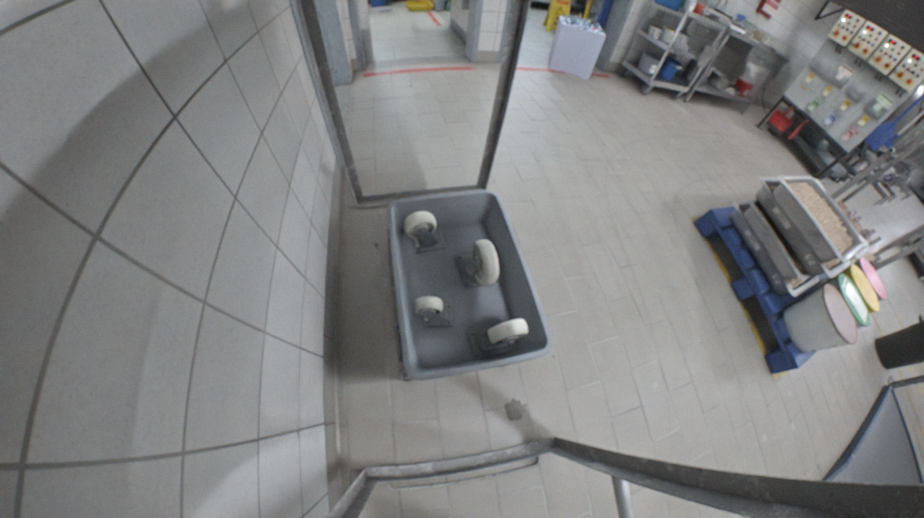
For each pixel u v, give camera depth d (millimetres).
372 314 950
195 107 308
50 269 119
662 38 1644
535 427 715
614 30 1819
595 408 723
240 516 252
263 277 491
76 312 137
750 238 826
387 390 806
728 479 173
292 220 672
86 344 141
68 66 120
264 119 534
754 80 1951
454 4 2487
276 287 541
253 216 476
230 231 397
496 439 707
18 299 91
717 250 1011
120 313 182
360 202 1222
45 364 102
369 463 682
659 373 751
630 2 1541
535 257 1049
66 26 107
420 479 619
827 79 931
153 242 237
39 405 88
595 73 2113
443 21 2992
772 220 763
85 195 154
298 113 758
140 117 213
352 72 2057
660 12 1563
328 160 1106
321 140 1013
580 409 728
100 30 141
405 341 580
